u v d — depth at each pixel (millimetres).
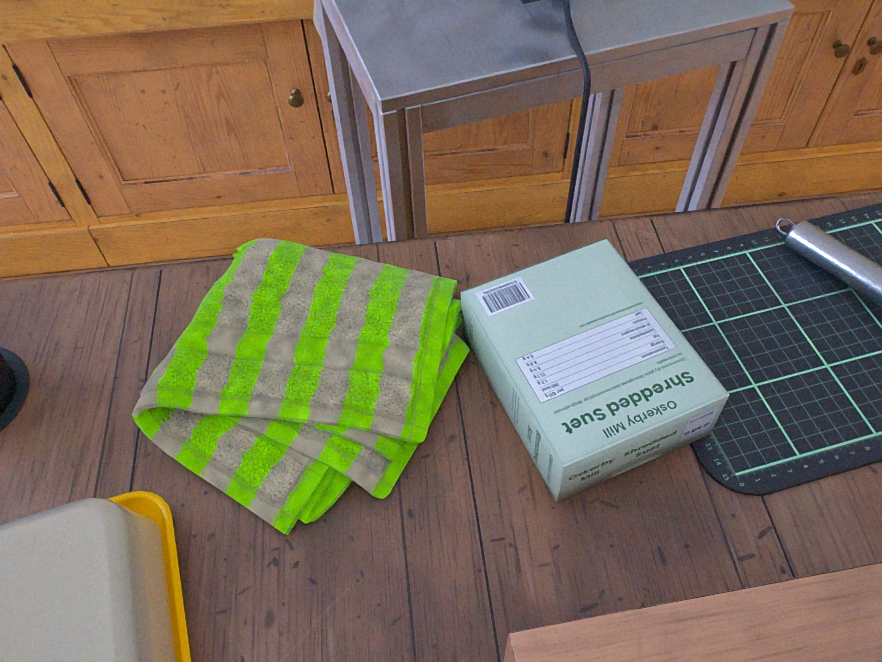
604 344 424
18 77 1300
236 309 458
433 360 443
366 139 1084
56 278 526
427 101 720
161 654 370
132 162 1492
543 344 426
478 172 1611
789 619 306
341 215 1645
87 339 491
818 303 494
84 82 1341
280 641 376
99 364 479
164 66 1326
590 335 428
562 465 381
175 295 512
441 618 381
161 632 376
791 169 1701
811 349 472
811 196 1779
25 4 1155
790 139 1645
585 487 418
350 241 1713
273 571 397
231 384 431
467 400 458
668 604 310
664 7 785
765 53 823
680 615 308
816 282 505
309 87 1394
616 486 423
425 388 435
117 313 504
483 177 1624
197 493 425
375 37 762
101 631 336
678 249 529
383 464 420
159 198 1561
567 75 755
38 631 337
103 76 1336
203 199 1578
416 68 729
